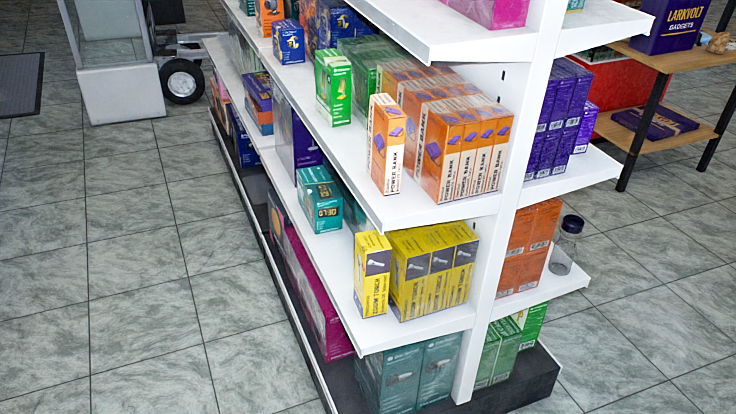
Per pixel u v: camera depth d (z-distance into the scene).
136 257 2.144
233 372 1.733
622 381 1.767
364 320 1.264
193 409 1.626
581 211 2.506
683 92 3.618
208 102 3.247
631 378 1.778
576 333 1.919
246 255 2.176
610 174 1.197
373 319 1.267
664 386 1.759
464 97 1.053
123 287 2.012
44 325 1.860
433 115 0.995
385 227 1.018
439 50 0.850
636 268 2.206
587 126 1.195
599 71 2.676
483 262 1.219
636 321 1.977
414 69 1.155
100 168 2.636
